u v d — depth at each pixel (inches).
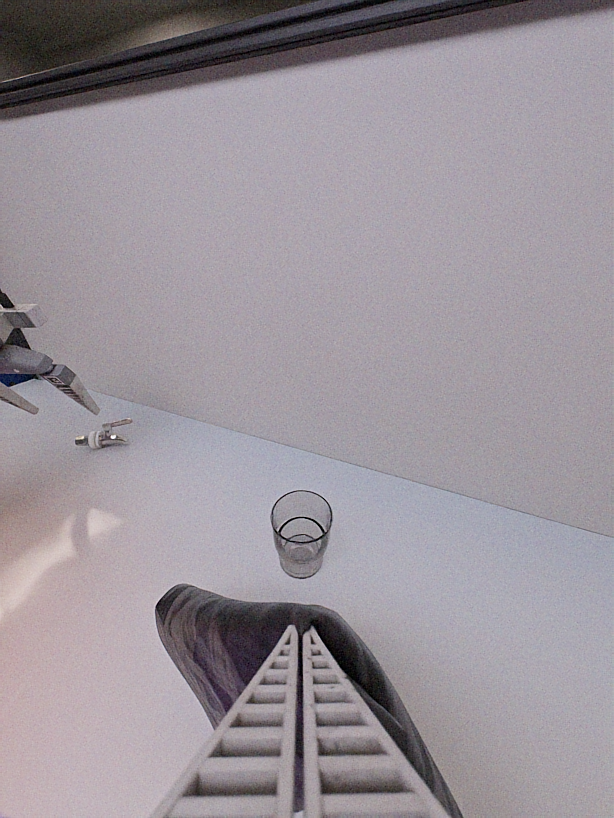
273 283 17.08
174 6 87.82
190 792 2.00
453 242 12.89
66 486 19.01
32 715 9.98
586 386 13.57
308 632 4.39
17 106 17.95
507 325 13.61
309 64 11.90
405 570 14.67
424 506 18.24
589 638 12.30
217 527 16.59
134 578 14.03
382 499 18.66
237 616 5.76
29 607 12.84
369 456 20.56
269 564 14.78
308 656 3.68
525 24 9.44
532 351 13.73
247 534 16.24
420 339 15.41
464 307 13.93
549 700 10.60
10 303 14.77
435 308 14.43
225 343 20.65
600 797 8.76
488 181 11.53
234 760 2.18
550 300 12.56
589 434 14.49
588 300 12.09
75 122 17.00
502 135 10.80
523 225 11.75
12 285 27.13
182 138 15.16
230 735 2.42
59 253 22.71
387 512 17.77
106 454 21.85
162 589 13.62
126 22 94.45
